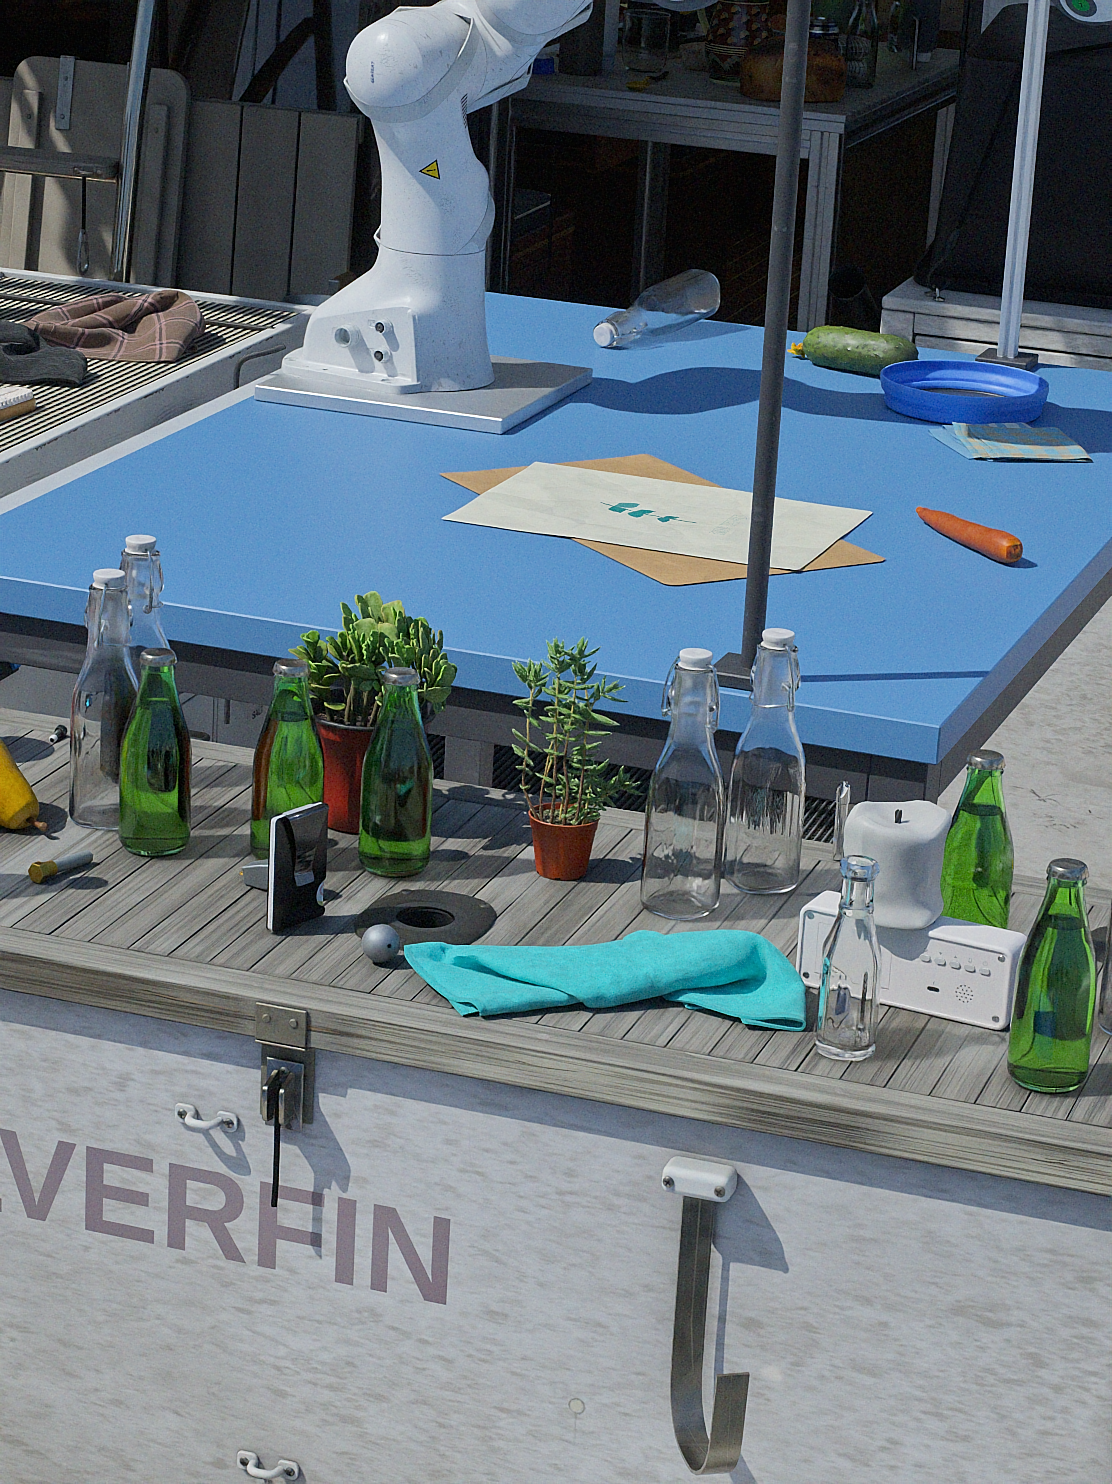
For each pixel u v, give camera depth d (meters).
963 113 4.900
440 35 3.748
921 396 3.925
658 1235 2.546
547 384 3.934
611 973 2.588
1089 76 4.823
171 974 2.607
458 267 3.856
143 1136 2.659
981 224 4.942
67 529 3.357
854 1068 2.514
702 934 2.624
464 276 3.864
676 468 3.679
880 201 7.880
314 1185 2.624
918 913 2.592
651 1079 2.497
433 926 2.757
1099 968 2.712
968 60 4.877
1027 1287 2.467
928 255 5.060
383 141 3.813
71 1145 2.681
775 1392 2.551
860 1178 2.484
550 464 3.662
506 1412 2.626
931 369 4.075
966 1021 2.596
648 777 5.599
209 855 2.838
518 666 2.812
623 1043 2.534
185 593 3.184
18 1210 2.713
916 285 4.995
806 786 3.011
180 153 5.810
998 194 4.920
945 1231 2.475
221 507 3.457
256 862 2.779
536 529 3.431
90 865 2.804
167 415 4.757
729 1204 2.522
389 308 3.862
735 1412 2.451
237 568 3.266
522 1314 2.599
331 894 2.772
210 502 3.472
